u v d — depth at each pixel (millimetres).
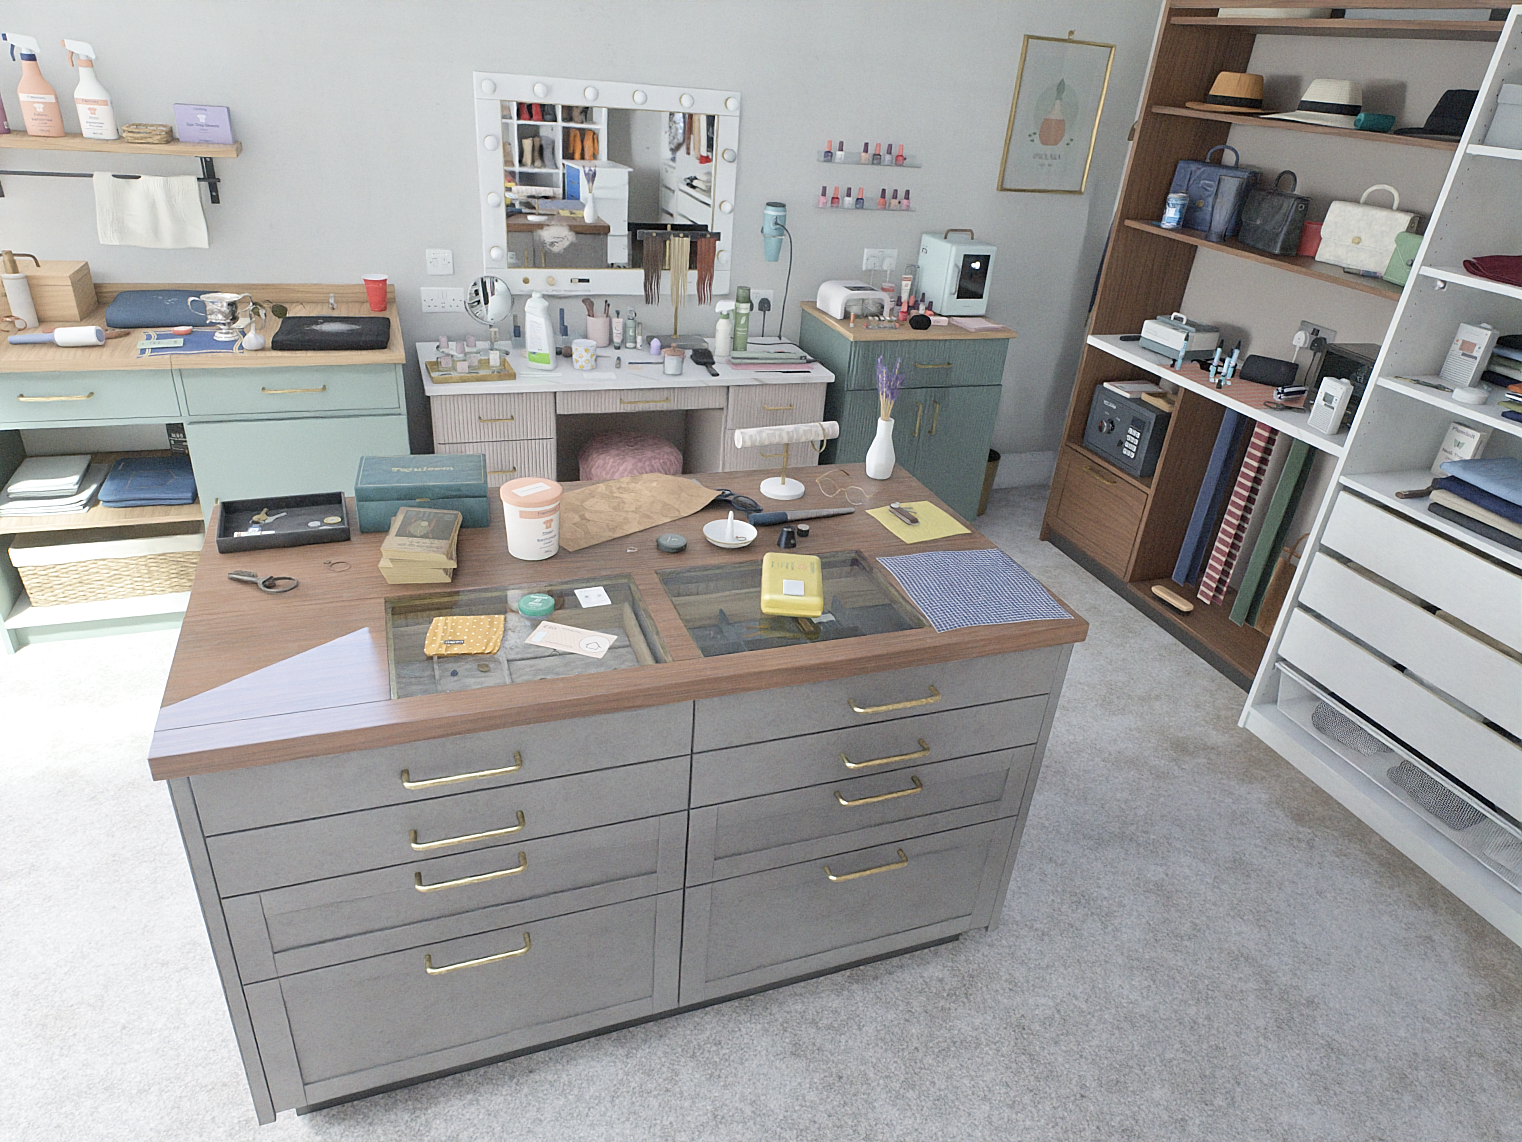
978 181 3957
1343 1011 2184
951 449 3911
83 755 2565
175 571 3053
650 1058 1942
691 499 2103
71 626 2990
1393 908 2478
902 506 2192
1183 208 3431
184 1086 1814
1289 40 3331
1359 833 2721
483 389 3106
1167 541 3728
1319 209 3290
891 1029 2046
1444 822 2660
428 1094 1839
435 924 1599
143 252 3066
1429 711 2549
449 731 1417
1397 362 2581
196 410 2785
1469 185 2376
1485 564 2379
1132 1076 1997
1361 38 3093
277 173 3094
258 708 1382
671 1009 2016
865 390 3644
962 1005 2113
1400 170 3019
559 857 1626
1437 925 2439
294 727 1352
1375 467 2751
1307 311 3371
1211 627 3502
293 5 2909
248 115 2997
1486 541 2382
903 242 3967
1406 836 2647
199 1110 1777
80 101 2744
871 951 2060
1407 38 2939
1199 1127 1912
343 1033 1646
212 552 1755
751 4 3351
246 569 1713
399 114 3136
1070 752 2935
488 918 1634
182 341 2774
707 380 3363
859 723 1728
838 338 3635
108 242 2880
